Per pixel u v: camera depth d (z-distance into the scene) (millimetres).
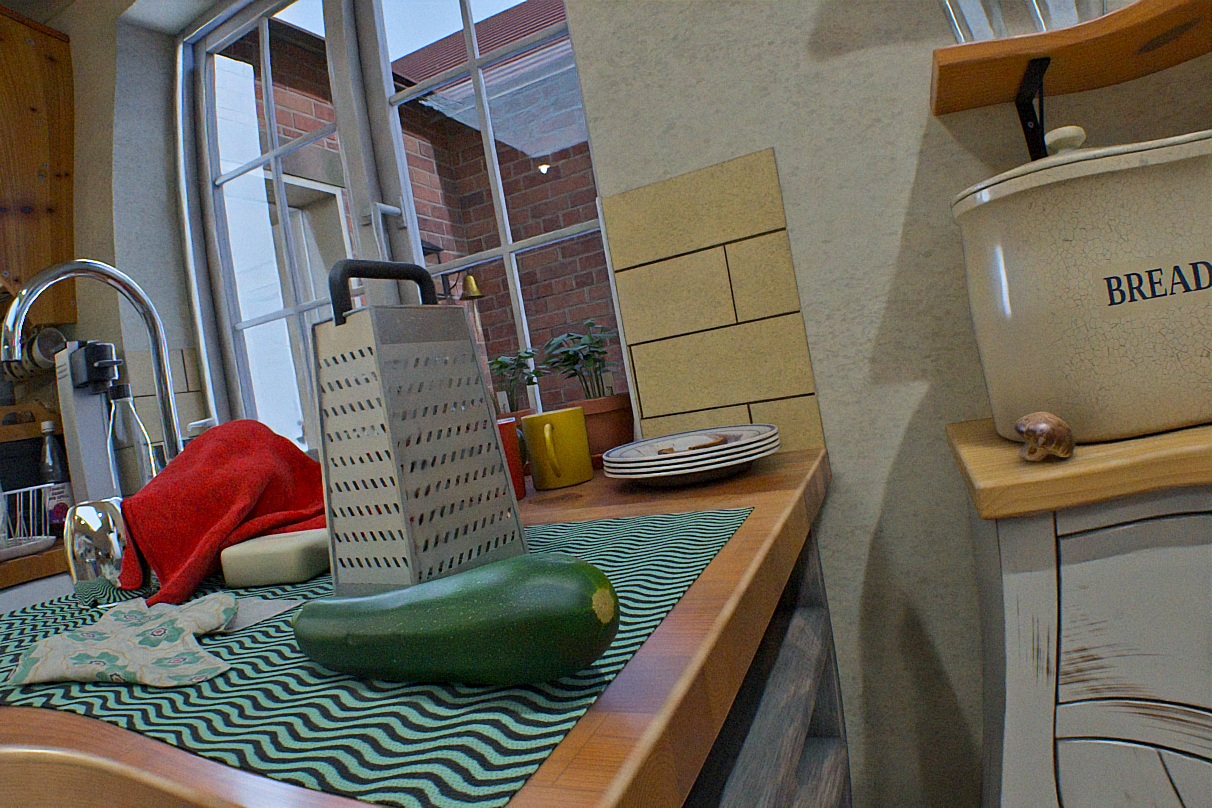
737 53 834
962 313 755
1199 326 433
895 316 784
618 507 663
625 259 906
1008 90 668
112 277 1012
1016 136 713
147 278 1457
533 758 230
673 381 891
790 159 818
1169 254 433
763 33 819
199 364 1542
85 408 1311
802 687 624
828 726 811
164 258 1503
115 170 1390
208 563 587
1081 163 456
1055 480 440
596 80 911
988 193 529
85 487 1290
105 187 1395
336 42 1316
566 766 223
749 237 839
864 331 799
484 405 497
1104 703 439
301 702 308
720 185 848
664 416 901
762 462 787
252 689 332
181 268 1543
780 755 518
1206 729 419
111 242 1387
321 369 459
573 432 865
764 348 841
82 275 966
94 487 1304
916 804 803
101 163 1404
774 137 824
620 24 891
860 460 811
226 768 244
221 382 1551
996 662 552
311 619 335
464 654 273
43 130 1393
